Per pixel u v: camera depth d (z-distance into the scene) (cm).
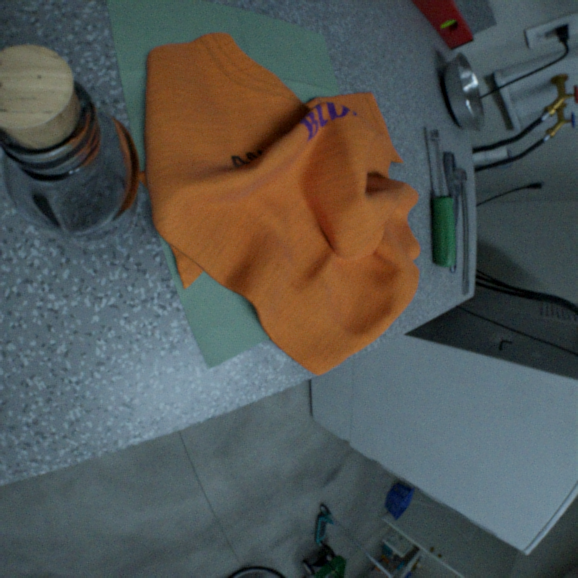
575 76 29.4
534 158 84.0
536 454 49.6
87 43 6.7
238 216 14.1
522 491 52.5
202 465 114.4
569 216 141.6
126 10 7.0
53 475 69.5
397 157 22.1
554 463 44.9
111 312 11.1
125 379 12.0
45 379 9.2
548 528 44.0
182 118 9.7
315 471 173.0
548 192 132.7
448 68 25.7
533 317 89.8
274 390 18.5
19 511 59.0
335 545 237.3
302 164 14.7
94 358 10.8
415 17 22.3
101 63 7.5
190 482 111.3
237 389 16.5
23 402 8.5
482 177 129.1
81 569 75.2
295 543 183.1
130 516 92.2
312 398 148.1
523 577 186.1
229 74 11.1
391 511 284.3
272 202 15.0
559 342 61.9
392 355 92.9
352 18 15.9
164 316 12.9
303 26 13.4
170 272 12.7
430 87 26.3
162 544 104.4
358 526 261.8
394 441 98.9
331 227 16.4
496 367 59.5
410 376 87.3
